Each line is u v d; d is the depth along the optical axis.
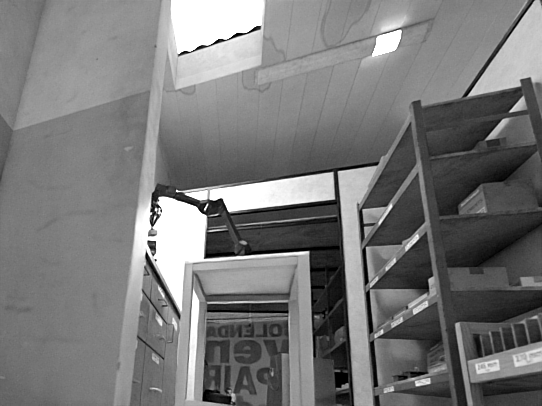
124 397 0.983
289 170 4.227
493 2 2.396
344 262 2.607
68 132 1.325
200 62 3.370
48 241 1.193
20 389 1.053
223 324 6.018
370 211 2.636
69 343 1.026
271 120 3.578
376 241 2.425
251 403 5.339
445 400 2.127
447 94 3.054
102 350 0.970
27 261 1.209
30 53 1.601
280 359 2.999
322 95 3.234
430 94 3.076
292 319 1.608
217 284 1.673
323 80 3.096
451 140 1.919
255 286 1.628
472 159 1.642
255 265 1.350
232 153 4.096
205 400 3.163
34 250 1.210
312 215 5.027
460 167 1.698
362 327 2.431
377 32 2.674
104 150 1.209
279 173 4.301
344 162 3.976
